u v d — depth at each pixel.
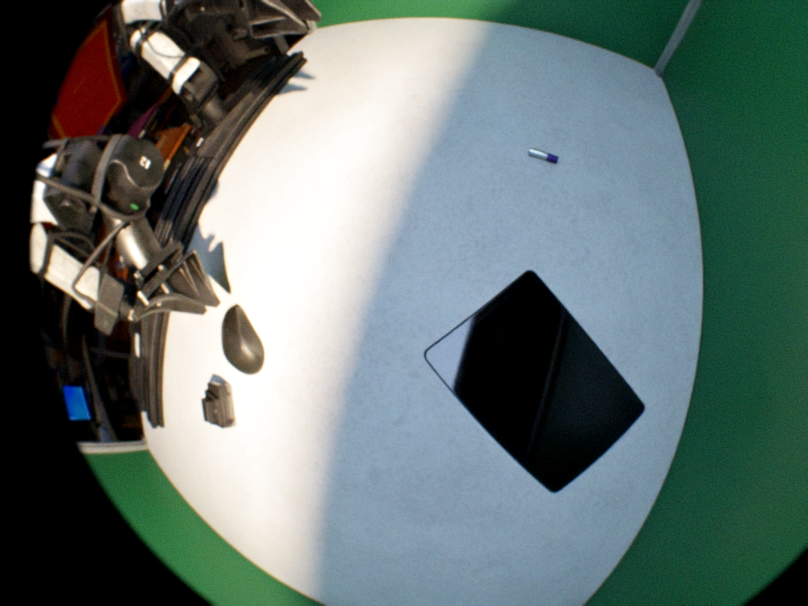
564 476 0.210
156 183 0.106
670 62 0.420
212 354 0.240
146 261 0.112
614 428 0.229
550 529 0.186
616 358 0.265
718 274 0.266
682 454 0.200
